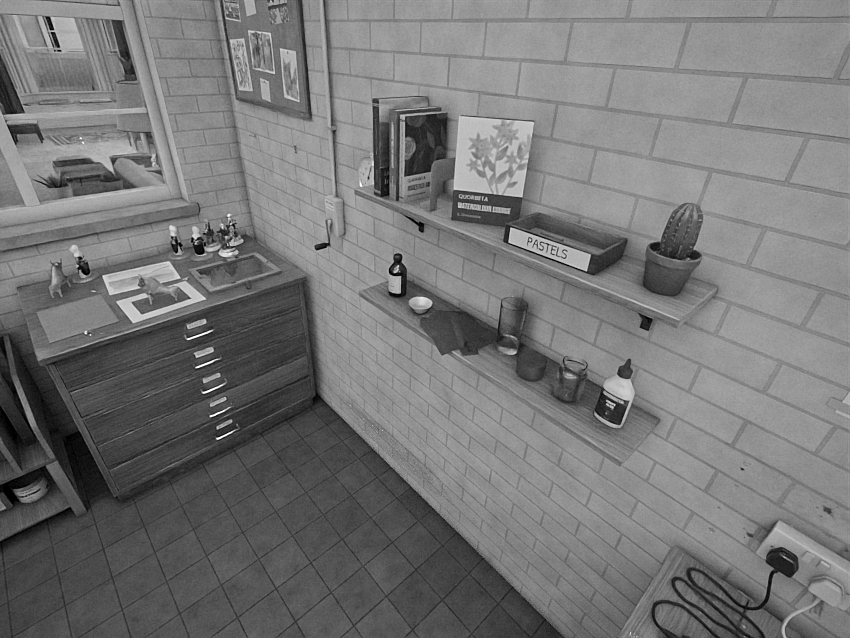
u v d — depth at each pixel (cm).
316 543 186.5
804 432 82.0
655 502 111.5
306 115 169.2
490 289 129.6
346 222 176.3
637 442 96.1
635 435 97.8
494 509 166.0
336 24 141.2
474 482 170.0
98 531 187.5
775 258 76.5
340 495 206.6
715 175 78.9
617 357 105.8
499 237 101.6
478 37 105.0
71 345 157.0
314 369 255.1
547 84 96.3
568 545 141.6
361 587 172.2
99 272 204.7
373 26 129.3
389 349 184.3
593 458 121.8
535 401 106.0
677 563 104.0
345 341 212.8
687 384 95.3
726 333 86.2
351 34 137.5
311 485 210.6
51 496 190.9
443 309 141.1
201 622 160.0
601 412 99.9
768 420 85.8
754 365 84.4
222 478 212.1
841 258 70.1
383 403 204.8
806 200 70.9
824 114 66.2
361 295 148.8
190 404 198.5
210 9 197.5
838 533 83.3
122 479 190.8
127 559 178.0
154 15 185.3
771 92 69.7
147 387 181.5
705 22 72.9
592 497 126.9
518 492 151.7
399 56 125.7
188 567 176.2
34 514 183.6
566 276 86.7
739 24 69.9
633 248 94.2
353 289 190.1
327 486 210.4
